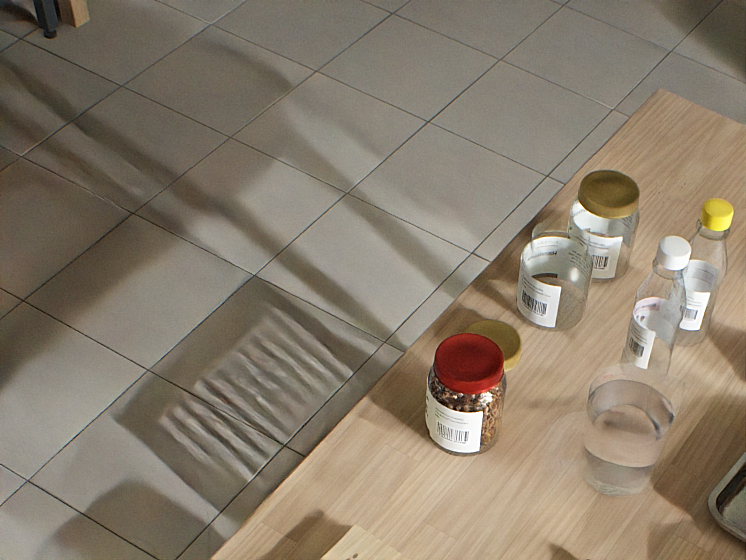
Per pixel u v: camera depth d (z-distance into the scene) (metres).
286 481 1.178
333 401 2.360
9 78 2.820
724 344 1.350
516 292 1.360
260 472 2.245
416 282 2.569
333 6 3.118
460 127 2.885
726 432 1.276
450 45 3.072
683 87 3.078
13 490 2.163
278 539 1.140
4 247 2.502
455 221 2.693
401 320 2.502
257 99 2.864
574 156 2.867
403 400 1.252
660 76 3.095
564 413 1.266
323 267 2.565
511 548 1.163
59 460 2.211
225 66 2.925
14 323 2.386
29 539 2.109
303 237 2.611
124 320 2.421
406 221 2.677
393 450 1.214
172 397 2.322
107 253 2.522
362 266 2.579
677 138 1.553
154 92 2.841
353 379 2.397
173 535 2.147
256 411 2.325
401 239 2.639
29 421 2.254
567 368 1.303
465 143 2.851
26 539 2.108
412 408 1.248
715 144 1.555
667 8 3.284
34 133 2.716
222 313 2.459
